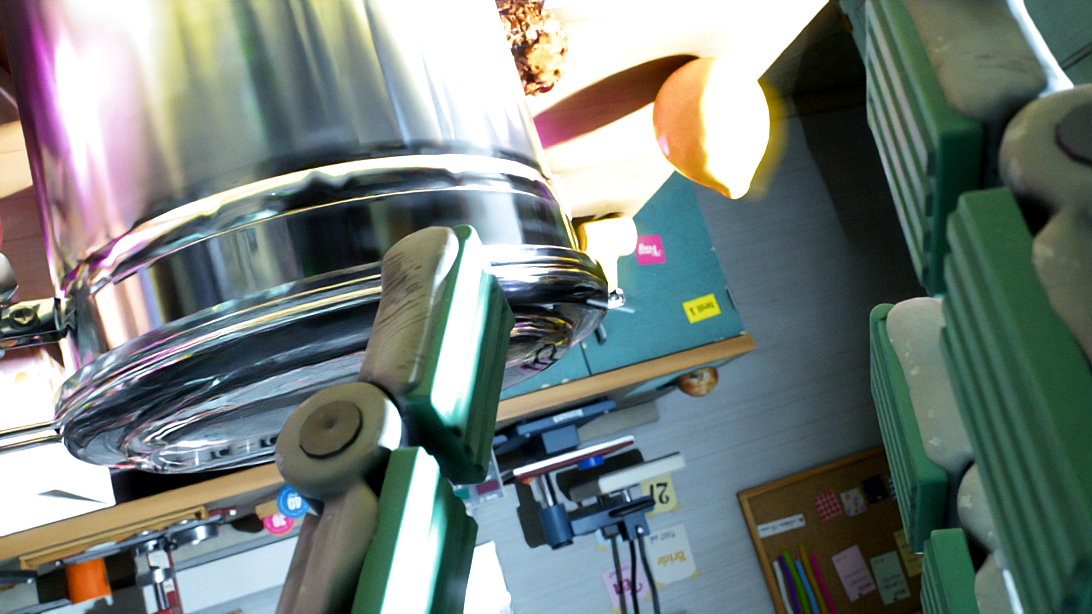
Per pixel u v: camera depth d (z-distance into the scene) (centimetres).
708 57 45.5
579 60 42.9
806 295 296.6
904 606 273.1
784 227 302.0
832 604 266.6
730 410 277.4
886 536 278.3
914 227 8.4
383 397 10.5
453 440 11.0
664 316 210.3
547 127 49.4
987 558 10.3
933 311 12.6
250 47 18.2
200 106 17.9
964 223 6.7
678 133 44.6
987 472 6.9
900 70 8.2
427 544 9.8
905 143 8.3
